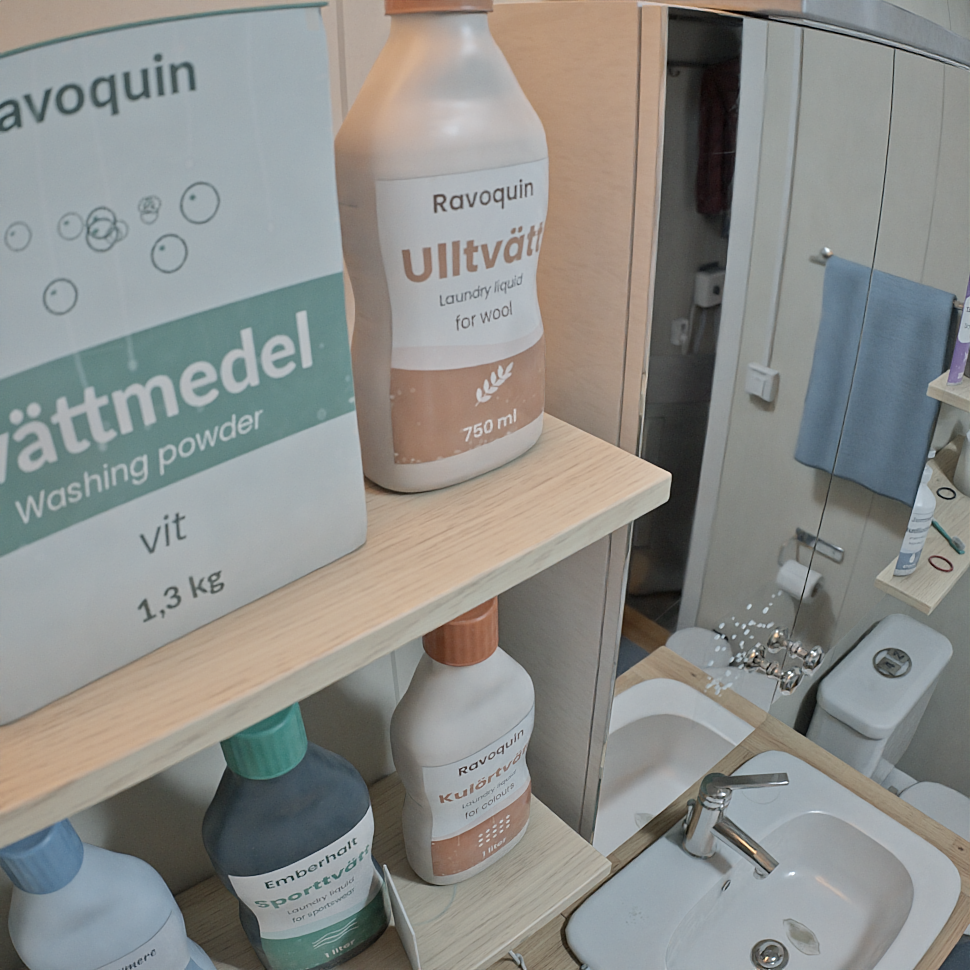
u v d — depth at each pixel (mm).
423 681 523
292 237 287
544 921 590
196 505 304
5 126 199
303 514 343
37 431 247
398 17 318
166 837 572
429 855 584
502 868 625
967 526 1245
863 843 1074
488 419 410
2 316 224
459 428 401
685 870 1045
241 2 365
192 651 316
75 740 273
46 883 350
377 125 321
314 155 279
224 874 452
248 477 316
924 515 1075
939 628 1815
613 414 494
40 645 276
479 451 416
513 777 592
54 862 350
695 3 417
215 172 256
